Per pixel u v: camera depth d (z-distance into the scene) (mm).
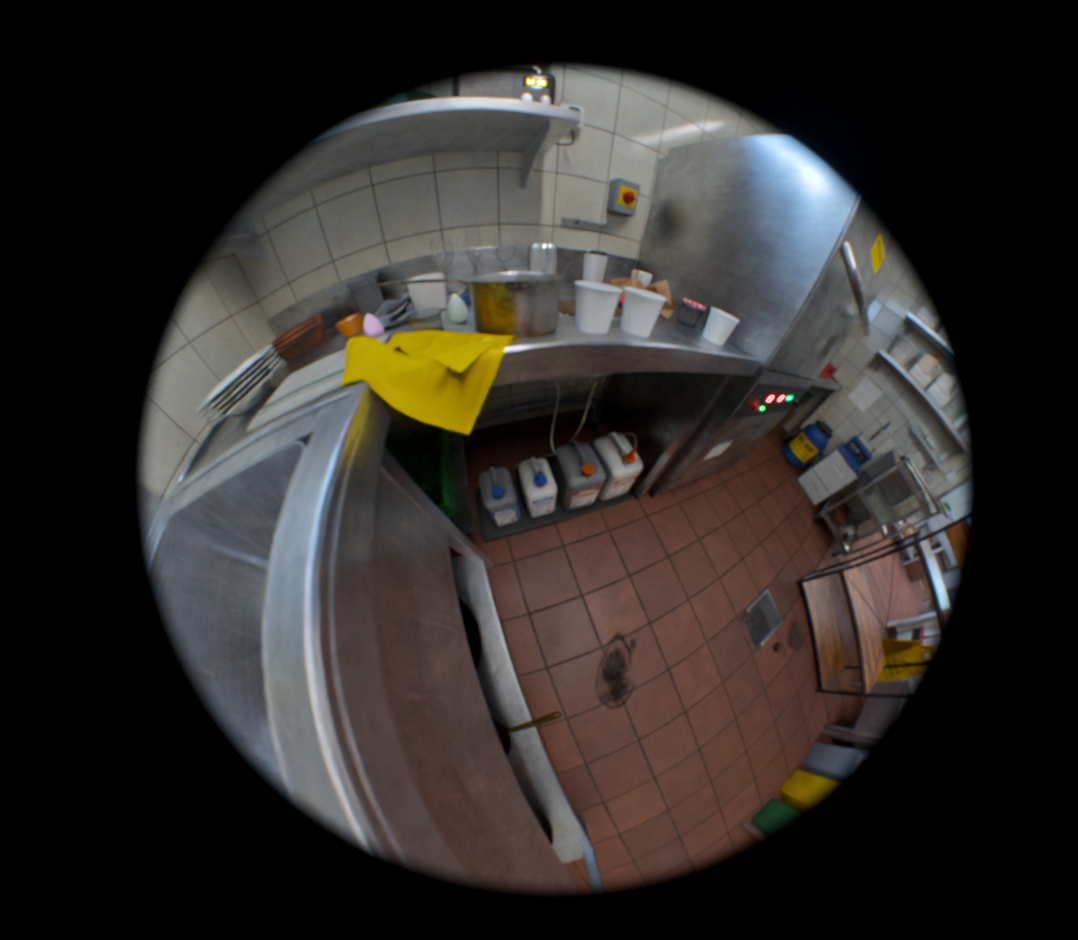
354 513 138
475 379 253
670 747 470
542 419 1367
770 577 904
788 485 1325
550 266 301
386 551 207
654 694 627
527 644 748
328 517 107
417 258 437
